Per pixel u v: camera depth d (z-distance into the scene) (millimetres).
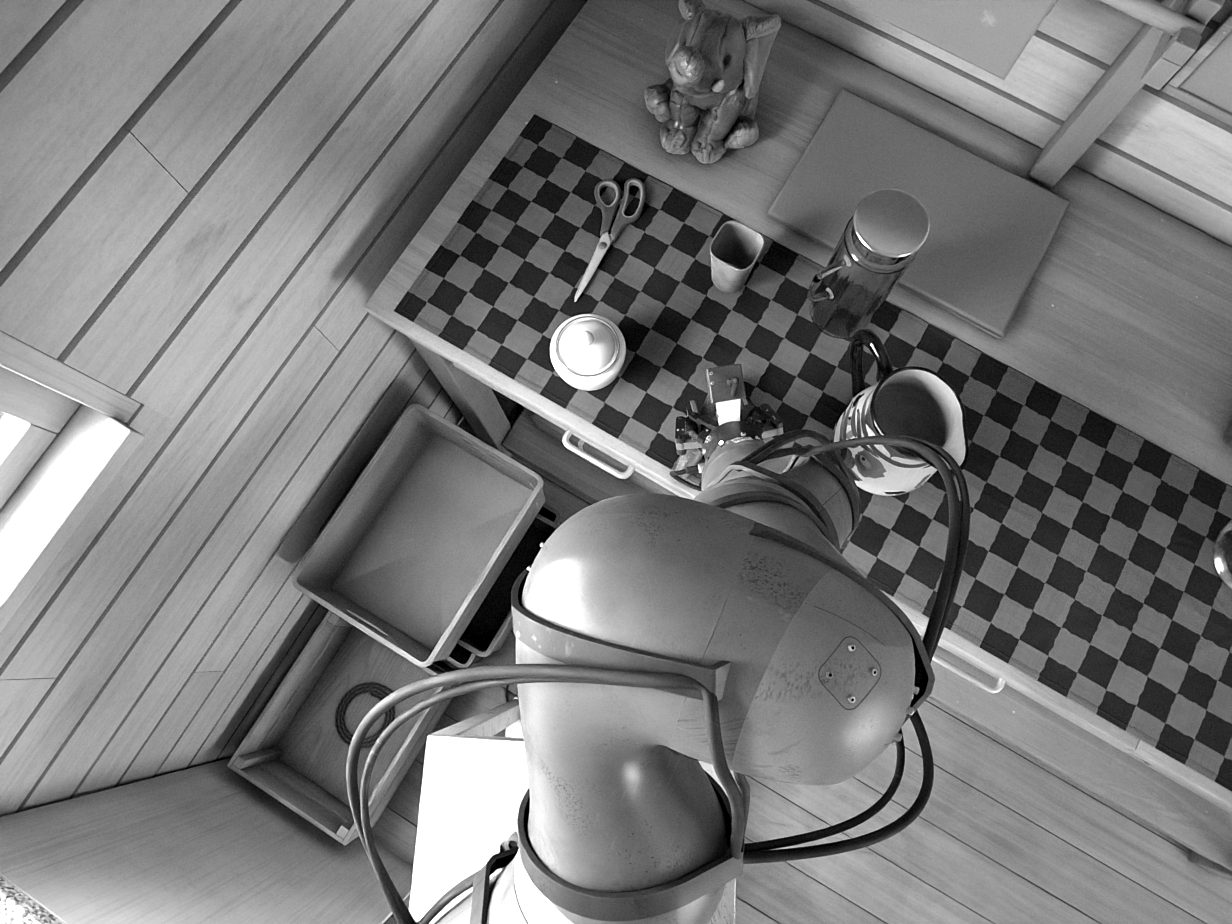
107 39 695
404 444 1592
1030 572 1086
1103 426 1137
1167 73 852
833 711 401
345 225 1167
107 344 876
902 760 567
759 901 1804
